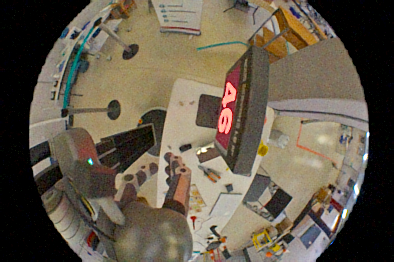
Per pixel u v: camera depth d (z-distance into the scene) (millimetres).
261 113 160
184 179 127
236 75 213
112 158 428
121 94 1223
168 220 63
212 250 1981
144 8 819
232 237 2100
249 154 173
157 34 1063
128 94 1235
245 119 165
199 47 1172
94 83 1107
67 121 1083
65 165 100
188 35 1113
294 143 1579
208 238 854
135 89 1232
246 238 2244
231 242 2206
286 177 1738
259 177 1101
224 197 752
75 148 107
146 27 996
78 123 1200
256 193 1152
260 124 164
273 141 1276
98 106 1208
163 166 687
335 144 1958
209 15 1017
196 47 1170
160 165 685
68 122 1124
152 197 1582
